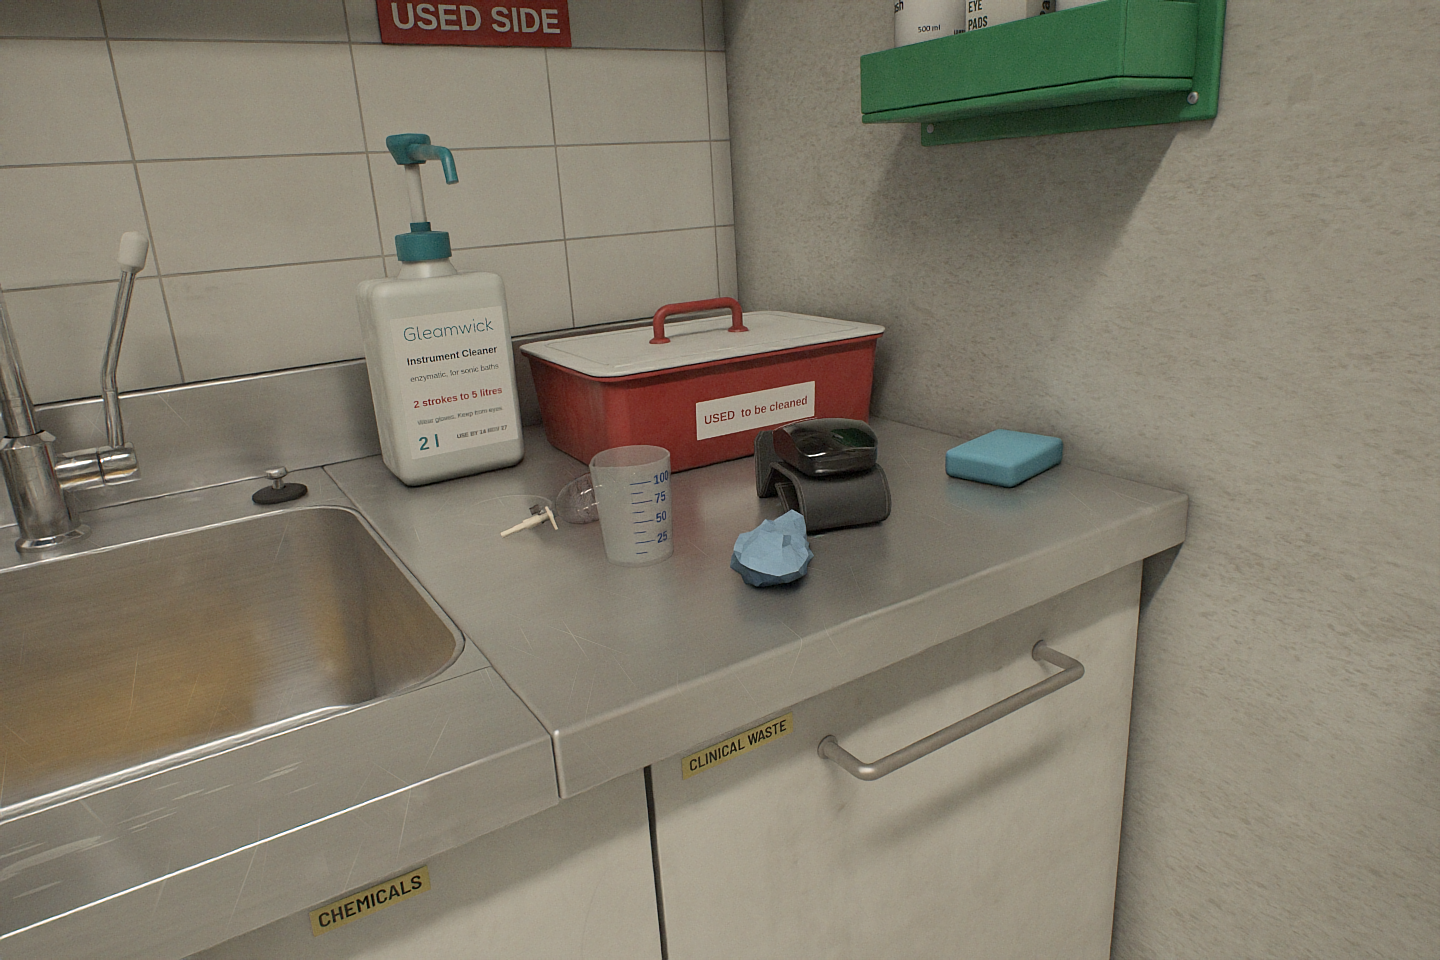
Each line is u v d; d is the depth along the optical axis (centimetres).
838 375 88.9
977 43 67.1
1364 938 65.4
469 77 93.8
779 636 51.9
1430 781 59.6
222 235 85.1
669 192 108.6
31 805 72.4
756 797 55.5
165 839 37.9
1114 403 74.1
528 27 95.6
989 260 81.9
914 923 66.8
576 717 45.1
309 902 39.1
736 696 49.5
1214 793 73.5
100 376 74.8
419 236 80.6
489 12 93.2
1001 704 60.3
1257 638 67.8
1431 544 56.9
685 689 47.6
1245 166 61.7
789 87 100.2
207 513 80.3
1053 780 72.6
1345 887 65.9
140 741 76.3
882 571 59.6
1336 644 63.0
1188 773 75.2
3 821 39.8
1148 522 67.5
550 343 93.3
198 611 77.2
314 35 85.6
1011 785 69.6
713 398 82.3
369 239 92.0
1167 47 60.4
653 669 49.2
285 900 38.5
